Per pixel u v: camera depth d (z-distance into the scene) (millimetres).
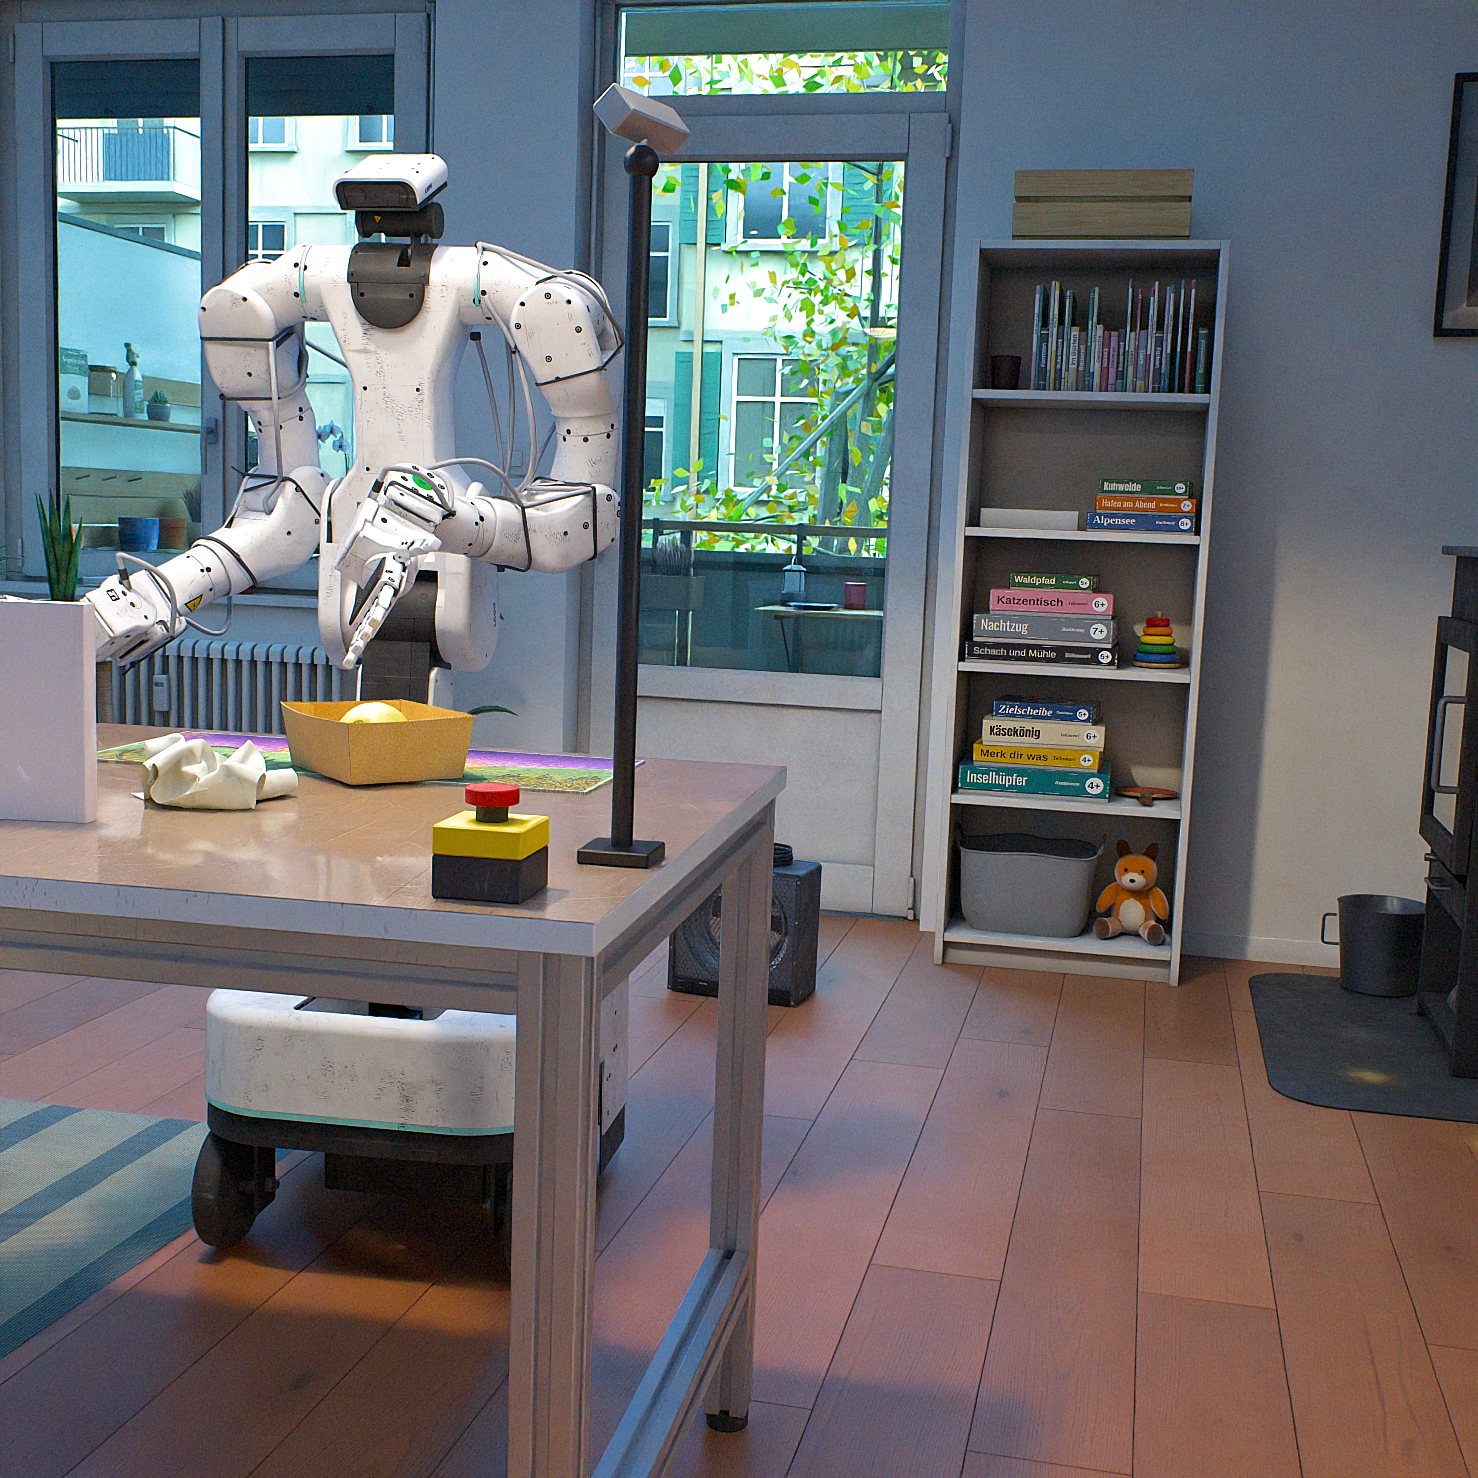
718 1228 2048
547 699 4816
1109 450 4386
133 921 1302
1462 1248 2699
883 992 4035
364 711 1815
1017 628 4208
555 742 4825
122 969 1309
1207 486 4033
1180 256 4096
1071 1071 3503
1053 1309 2436
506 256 2338
